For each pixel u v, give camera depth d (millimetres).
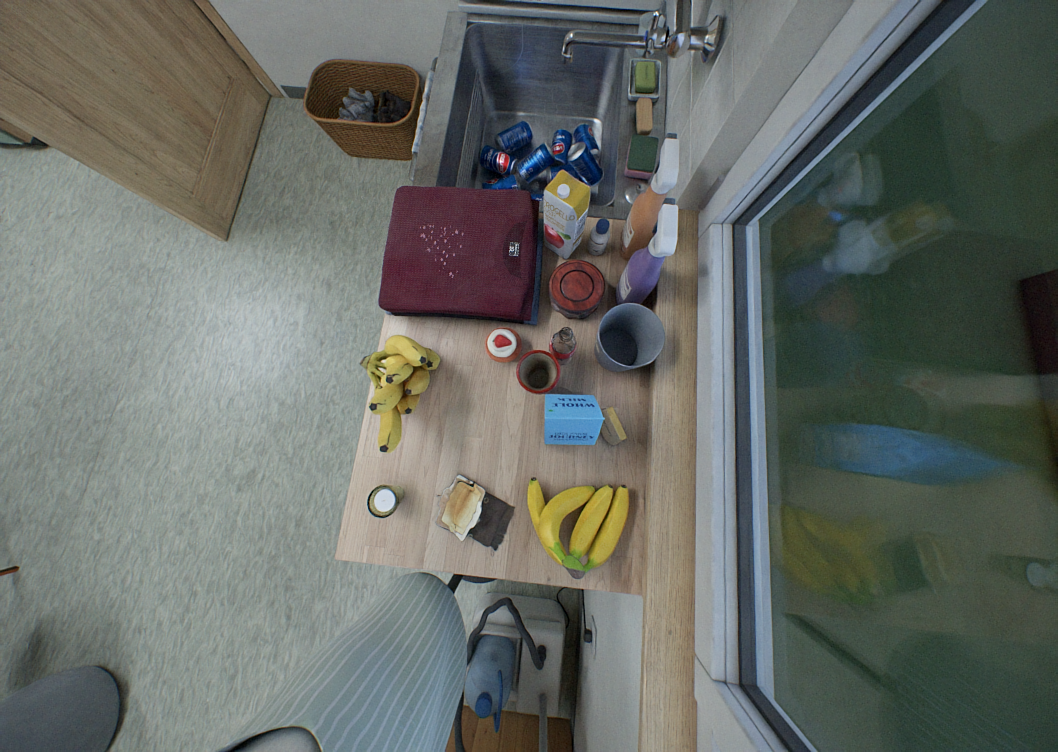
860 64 336
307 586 1444
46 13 1118
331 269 1746
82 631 1416
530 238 689
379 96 1753
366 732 383
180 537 1488
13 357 1663
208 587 1447
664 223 506
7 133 1784
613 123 942
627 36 638
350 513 663
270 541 1482
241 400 1610
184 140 1552
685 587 568
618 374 715
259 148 1902
